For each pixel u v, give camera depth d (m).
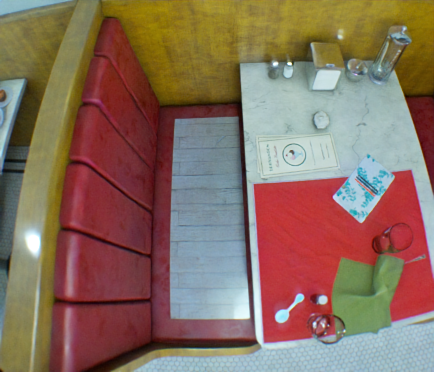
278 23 1.107
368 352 1.268
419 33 1.152
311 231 0.938
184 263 1.141
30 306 0.480
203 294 1.078
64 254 0.619
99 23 0.983
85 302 0.638
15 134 1.742
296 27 1.126
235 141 1.416
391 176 1.023
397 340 1.286
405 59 1.297
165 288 1.088
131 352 0.794
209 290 1.087
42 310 0.494
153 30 1.103
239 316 1.034
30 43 1.087
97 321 0.639
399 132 1.115
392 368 1.210
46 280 0.556
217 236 1.199
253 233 0.940
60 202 0.684
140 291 0.958
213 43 1.182
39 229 0.568
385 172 1.032
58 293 0.569
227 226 1.220
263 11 1.056
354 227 0.939
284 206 0.983
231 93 1.474
